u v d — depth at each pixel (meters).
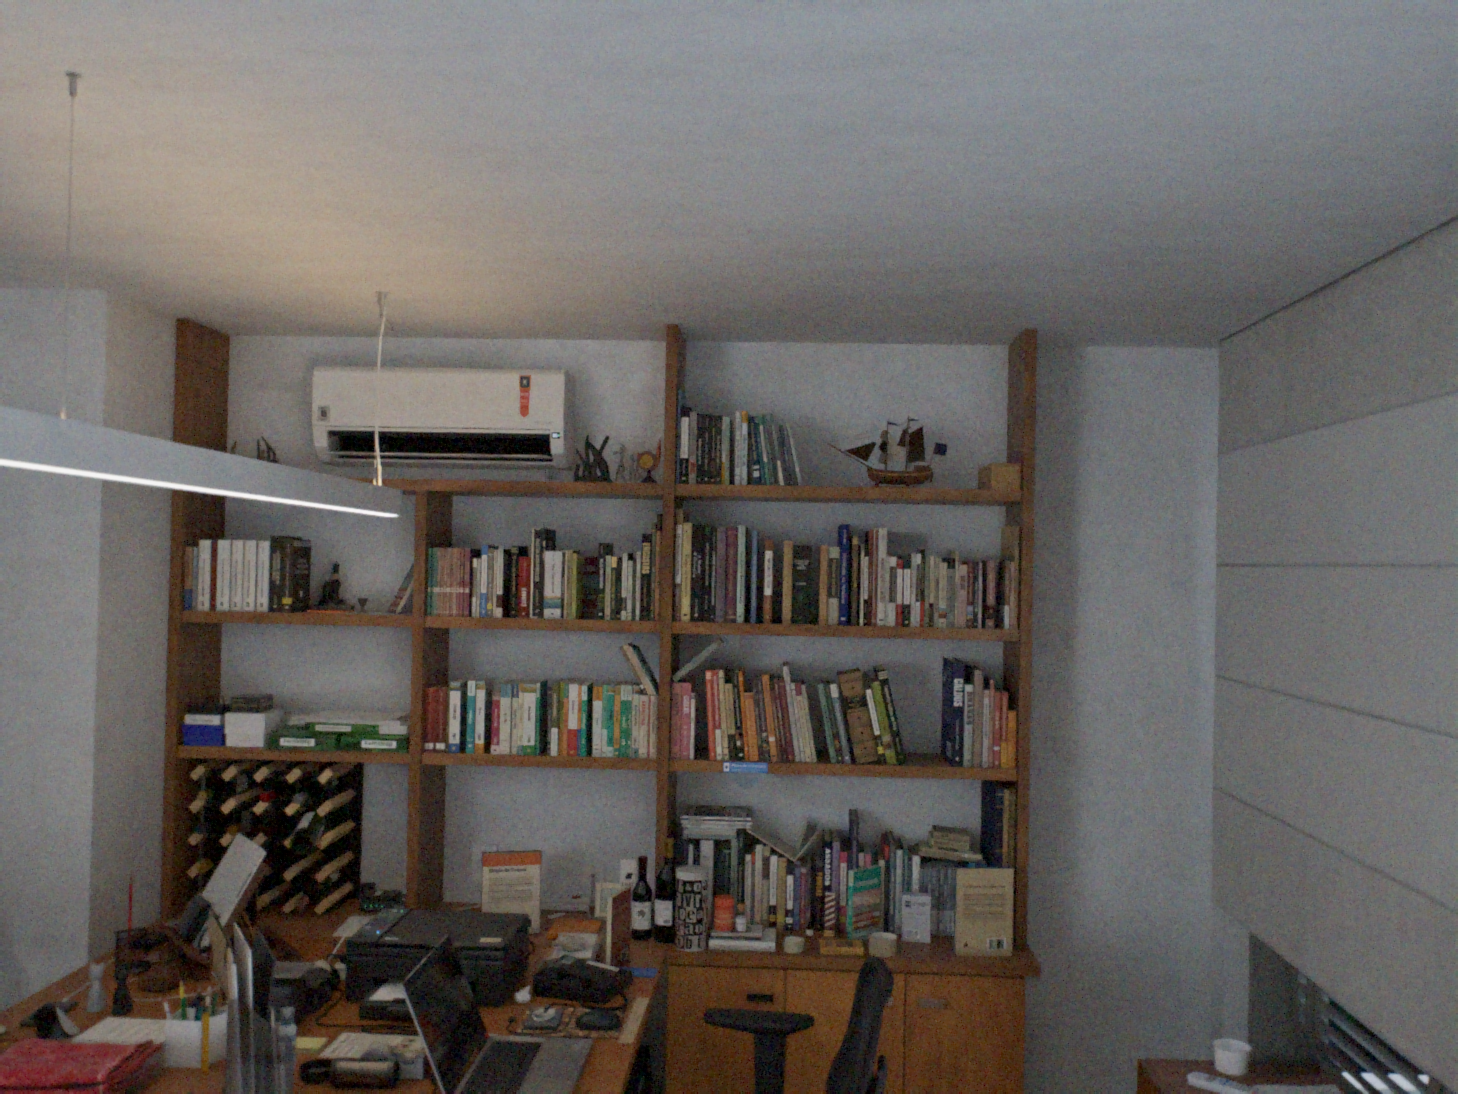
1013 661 3.957
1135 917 4.118
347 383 4.067
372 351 4.264
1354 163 2.272
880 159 2.305
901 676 4.165
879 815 4.161
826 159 2.311
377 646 4.246
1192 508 4.133
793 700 3.900
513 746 3.942
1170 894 4.114
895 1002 3.708
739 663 4.190
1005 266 3.092
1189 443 4.137
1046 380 4.161
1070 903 4.128
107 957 3.529
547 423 4.035
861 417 4.186
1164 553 4.134
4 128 2.234
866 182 2.443
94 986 3.114
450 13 1.727
